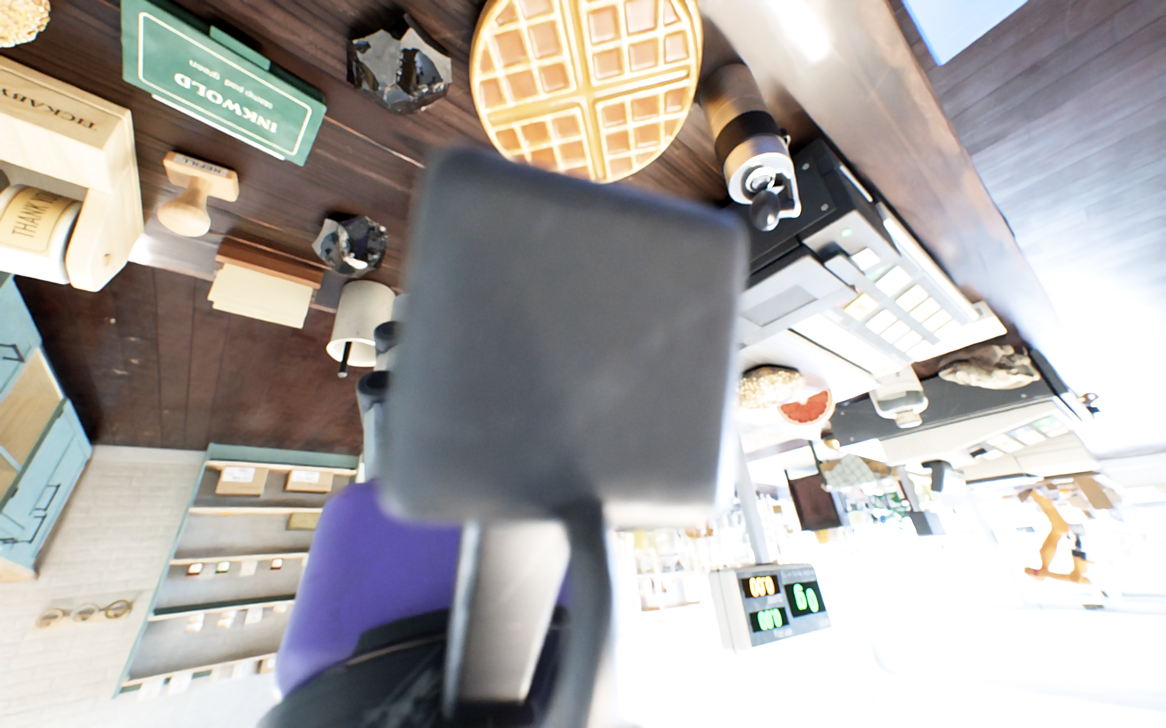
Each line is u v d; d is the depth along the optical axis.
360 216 0.473
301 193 0.444
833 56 0.368
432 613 0.075
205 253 0.508
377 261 0.500
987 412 0.946
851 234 0.399
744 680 6.659
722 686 6.342
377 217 0.479
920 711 6.836
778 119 0.414
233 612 3.371
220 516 3.691
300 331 2.287
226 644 3.432
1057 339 0.909
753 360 0.608
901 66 0.381
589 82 0.333
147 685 3.004
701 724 5.855
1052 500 4.024
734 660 6.697
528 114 0.352
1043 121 1.536
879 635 9.328
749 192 0.342
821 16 0.341
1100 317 2.880
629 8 0.292
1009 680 7.872
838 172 0.396
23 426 2.380
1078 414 1.009
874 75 0.386
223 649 3.413
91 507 3.307
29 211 0.356
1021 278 0.695
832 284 0.440
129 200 0.412
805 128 0.425
